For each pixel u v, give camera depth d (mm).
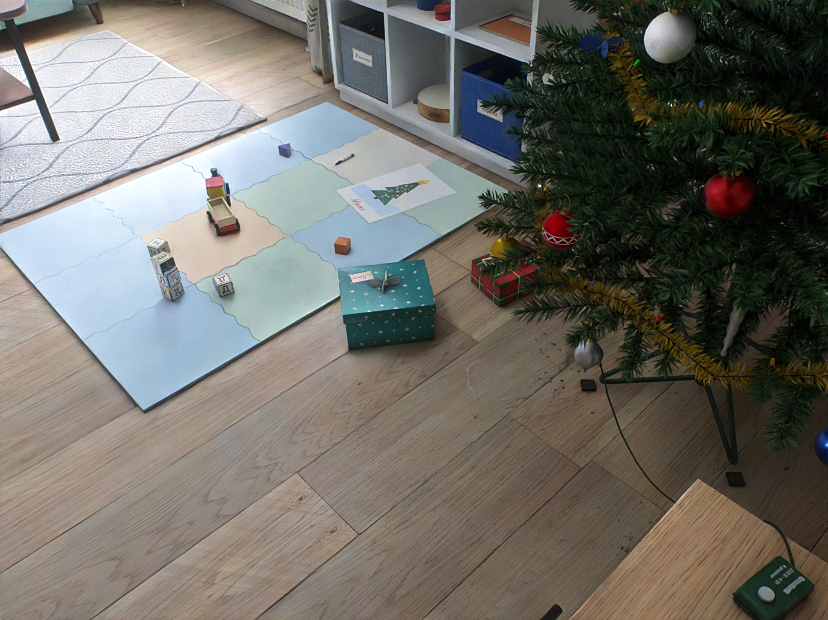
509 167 2141
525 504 1332
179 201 2136
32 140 2462
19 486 1393
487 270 1168
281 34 3166
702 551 729
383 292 1625
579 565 1238
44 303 1811
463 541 1278
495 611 1181
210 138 2427
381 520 1315
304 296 1787
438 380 1574
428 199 2105
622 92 994
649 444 1428
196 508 1345
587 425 1468
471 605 1189
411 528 1301
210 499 1359
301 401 1539
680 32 850
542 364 1602
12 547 1294
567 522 1301
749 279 886
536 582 1216
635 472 1378
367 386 1566
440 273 1858
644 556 727
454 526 1301
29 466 1429
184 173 2259
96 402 1553
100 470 1417
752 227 991
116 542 1296
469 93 2138
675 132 843
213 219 2058
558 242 1056
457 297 1785
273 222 2038
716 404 1501
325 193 2147
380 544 1278
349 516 1323
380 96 2461
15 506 1359
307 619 1179
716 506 768
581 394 1532
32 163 2341
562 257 1165
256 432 1478
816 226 1003
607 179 1044
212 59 2974
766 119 857
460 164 2274
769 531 744
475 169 2248
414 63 2401
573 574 1225
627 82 992
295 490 1369
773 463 1385
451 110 2213
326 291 1800
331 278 1839
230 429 1486
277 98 2675
